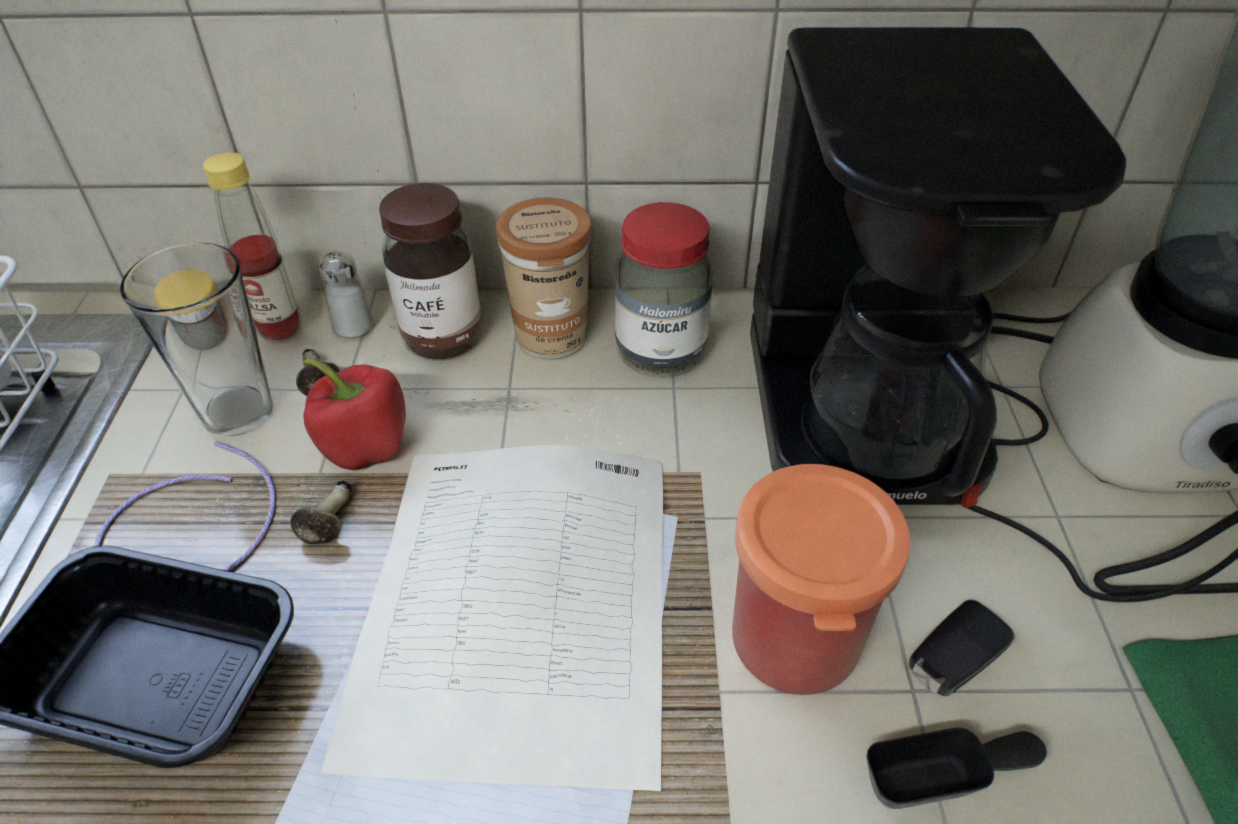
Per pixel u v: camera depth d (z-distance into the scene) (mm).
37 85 781
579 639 640
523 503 703
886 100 584
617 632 647
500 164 838
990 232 528
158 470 762
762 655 597
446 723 601
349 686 619
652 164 837
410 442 784
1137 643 629
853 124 561
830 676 598
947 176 518
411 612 651
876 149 539
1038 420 799
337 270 824
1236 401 664
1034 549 700
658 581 678
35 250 904
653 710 607
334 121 807
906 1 732
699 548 702
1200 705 588
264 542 708
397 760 583
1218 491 727
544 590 657
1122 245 899
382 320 901
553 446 754
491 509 702
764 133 816
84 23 744
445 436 789
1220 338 651
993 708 608
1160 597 658
